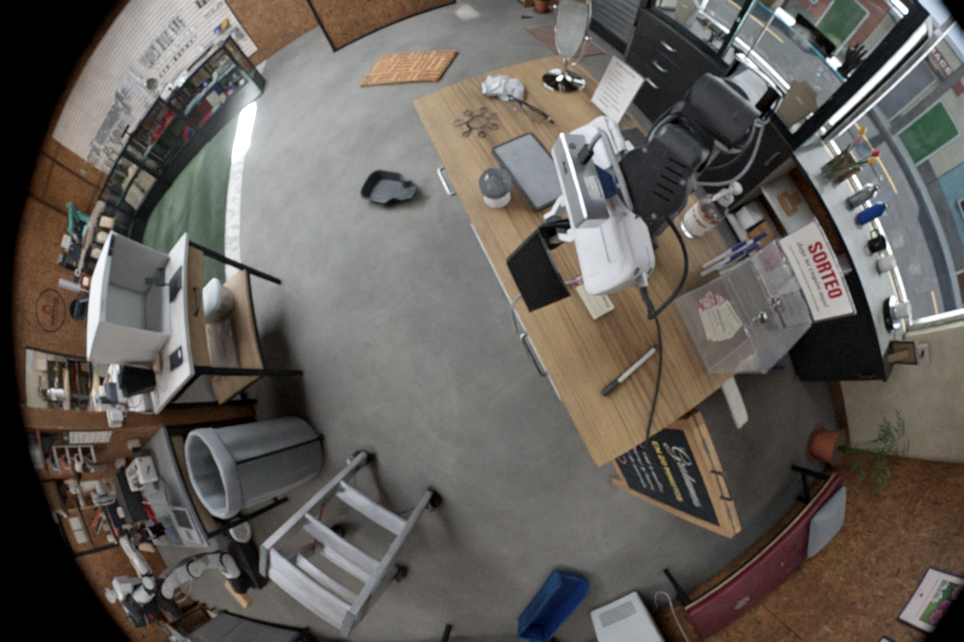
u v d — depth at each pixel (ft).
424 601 3.745
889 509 1.608
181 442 2.240
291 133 5.625
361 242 4.990
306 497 4.086
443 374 4.595
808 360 3.974
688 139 0.542
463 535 4.093
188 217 5.263
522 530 4.130
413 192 4.933
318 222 5.080
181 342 2.013
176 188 5.576
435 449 4.375
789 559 2.531
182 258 2.217
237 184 5.371
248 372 3.128
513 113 2.068
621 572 3.933
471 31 6.283
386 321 4.735
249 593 3.182
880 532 1.439
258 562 3.393
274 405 4.405
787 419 4.417
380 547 3.972
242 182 5.384
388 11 5.969
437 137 2.023
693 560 3.920
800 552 2.535
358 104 5.707
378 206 5.122
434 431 4.429
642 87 4.896
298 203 5.179
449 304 4.794
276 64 6.621
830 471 3.913
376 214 5.091
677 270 1.843
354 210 5.115
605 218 0.775
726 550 3.920
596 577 3.922
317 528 2.498
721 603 2.463
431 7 6.593
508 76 2.164
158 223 5.306
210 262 4.937
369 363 4.605
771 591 2.425
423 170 5.260
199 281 2.551
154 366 1.800
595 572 3.947
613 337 1.762
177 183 5.630
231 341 3.516
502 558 4.014
